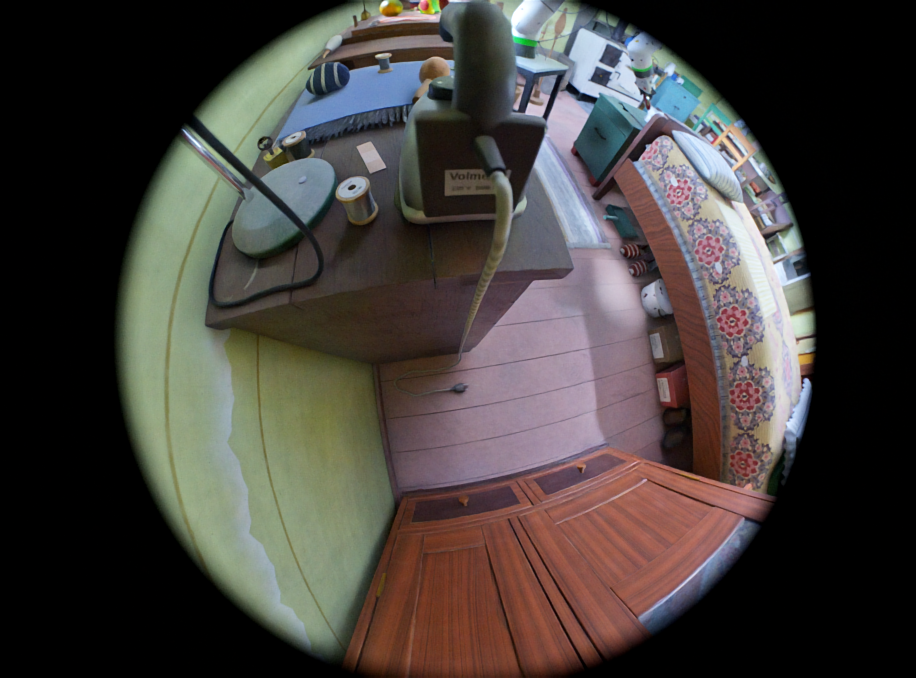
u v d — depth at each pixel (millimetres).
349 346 404
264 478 197
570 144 1266
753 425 393
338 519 332
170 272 104
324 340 327
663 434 871
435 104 114
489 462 791
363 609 197
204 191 128
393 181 193
